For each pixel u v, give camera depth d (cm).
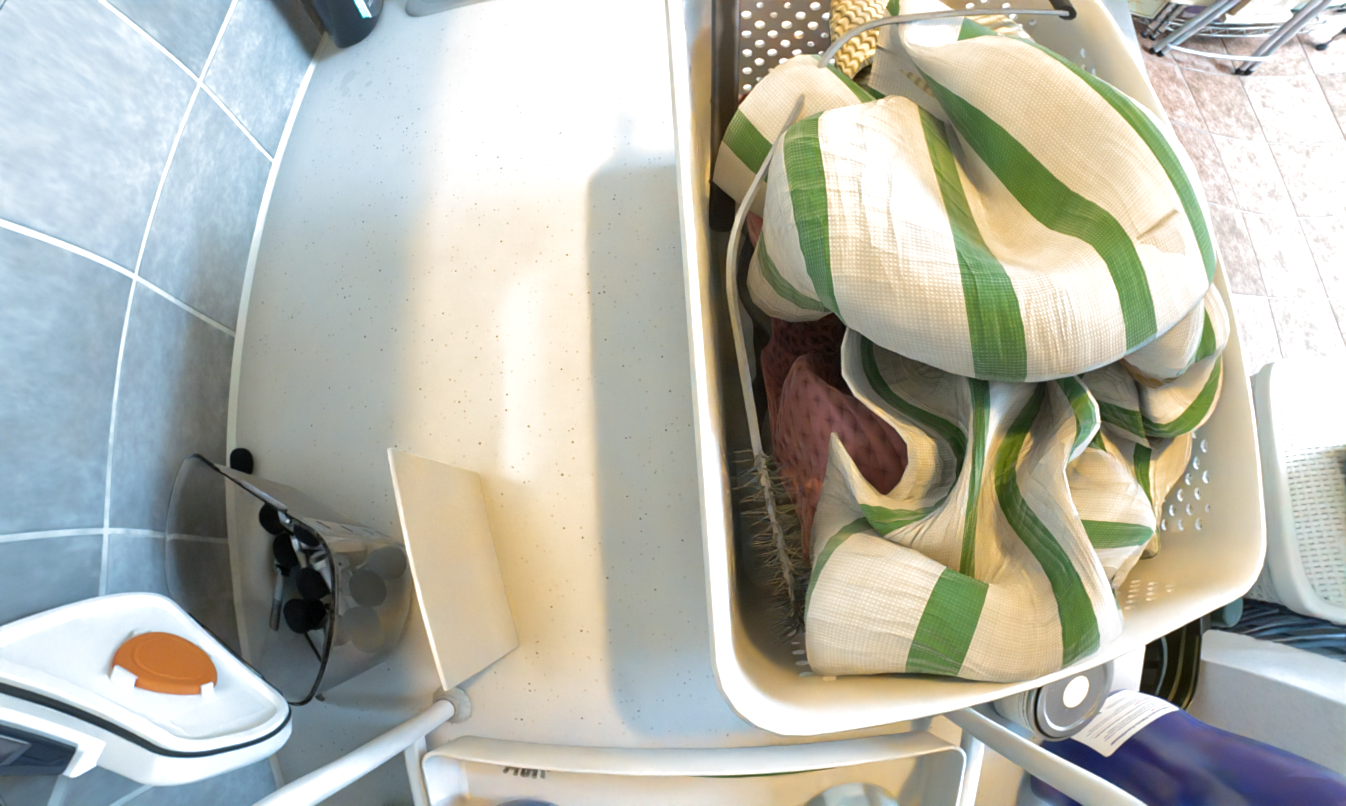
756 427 20.6
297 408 38.4
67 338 20.7
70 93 20.9
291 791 15.2
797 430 23.9
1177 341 15.5
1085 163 16.1
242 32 31.5
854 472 19.1
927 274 15.0
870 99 19.2
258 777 30.3
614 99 42.6
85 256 21.6
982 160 18.6
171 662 18.8
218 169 33.5
